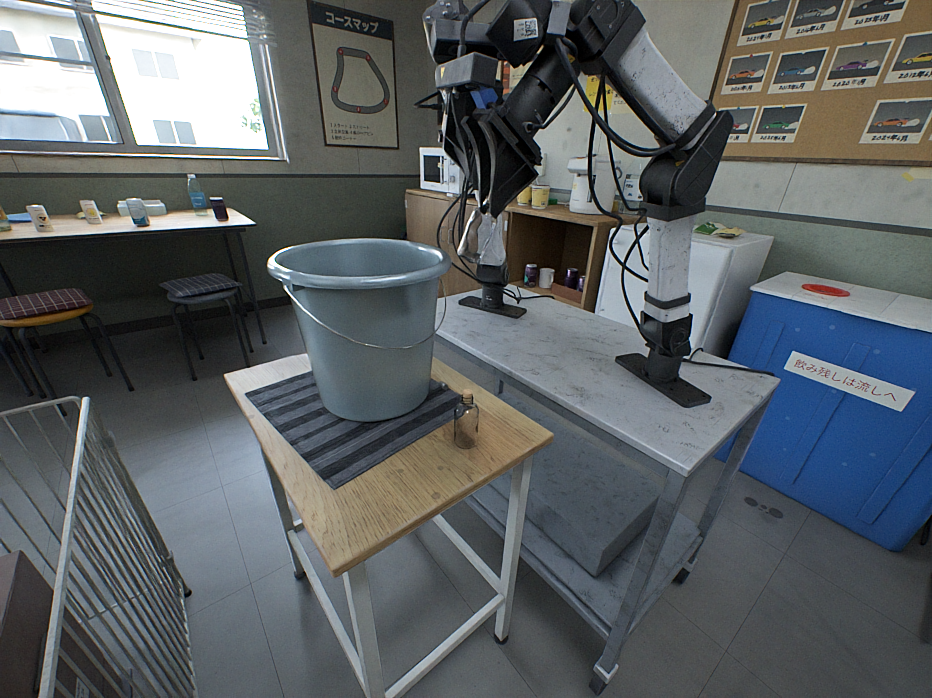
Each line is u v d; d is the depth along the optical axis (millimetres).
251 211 2641
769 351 1363
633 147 512
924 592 1136
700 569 1175
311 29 2452
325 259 721
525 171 527
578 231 2311
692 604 1080
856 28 1274
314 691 876
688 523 1055
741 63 1524
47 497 1323
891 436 1177
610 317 1743
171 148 2334
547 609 1054
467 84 437
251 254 2741
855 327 1175
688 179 566
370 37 2670
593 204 1846
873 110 1292
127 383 1881
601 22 452
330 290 538
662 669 939
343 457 602
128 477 850
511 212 2058
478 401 755
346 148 2856
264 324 2680
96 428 755
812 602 1097
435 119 3078
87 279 2269
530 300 1217
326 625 999
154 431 1645
